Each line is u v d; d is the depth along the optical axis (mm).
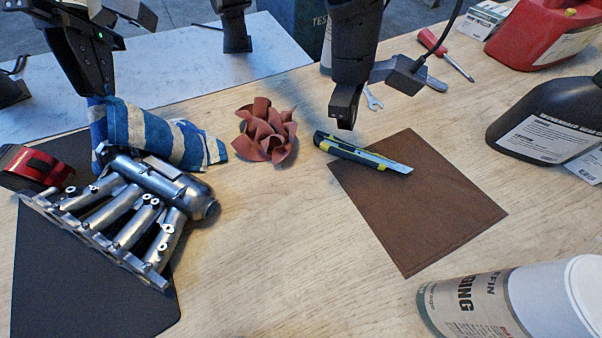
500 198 396
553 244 355
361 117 506
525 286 175
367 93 543
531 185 411
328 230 363
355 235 359
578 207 388
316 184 410
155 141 346
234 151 452
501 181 415
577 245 354
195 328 294
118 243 301
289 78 586
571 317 145
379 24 259
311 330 293
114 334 289
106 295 312
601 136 355
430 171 425
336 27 264
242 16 612
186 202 326
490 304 200
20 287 318
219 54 667
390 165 413
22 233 359
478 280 223
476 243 354
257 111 453
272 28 752
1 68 617
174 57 656
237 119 503
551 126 376
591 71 592
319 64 620
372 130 484
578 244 355
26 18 2527
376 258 340
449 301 248
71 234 357
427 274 330
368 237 357
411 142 464
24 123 508
